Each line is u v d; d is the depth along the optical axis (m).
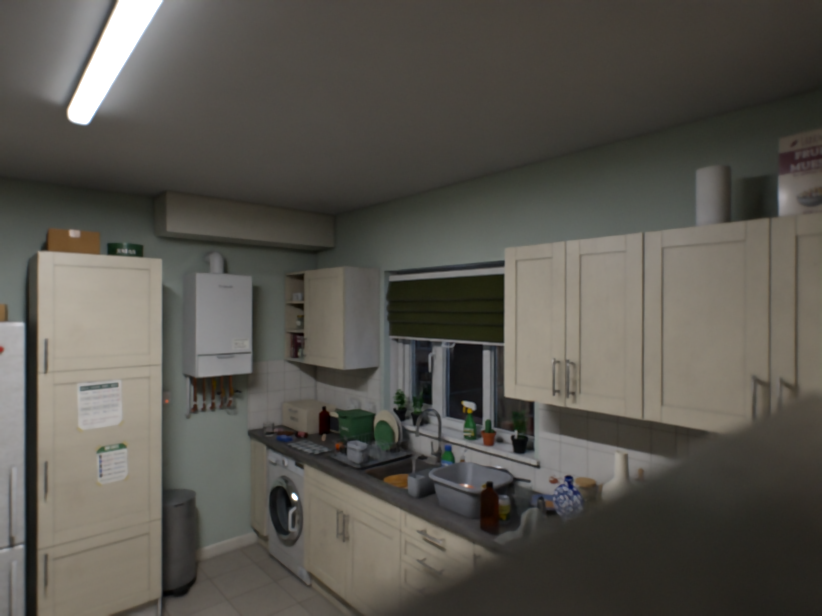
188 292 3.502
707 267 1.734
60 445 2.638
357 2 1.261
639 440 2.217
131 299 2.857
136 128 2.145
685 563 0.123
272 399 4.058
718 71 1.621
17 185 2.983
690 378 1.775
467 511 2.286
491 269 2.898
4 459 2.458
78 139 2.287
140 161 2.626
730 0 1.249
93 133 2.208
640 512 0.154
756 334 1.620
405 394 3.660
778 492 0.172
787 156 1.667
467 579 0.116
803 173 1.631
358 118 2.027
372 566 2.742
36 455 2.624
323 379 4.232
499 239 2.820
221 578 3.446
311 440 3.632
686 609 0.104
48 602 2.601
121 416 2.825
